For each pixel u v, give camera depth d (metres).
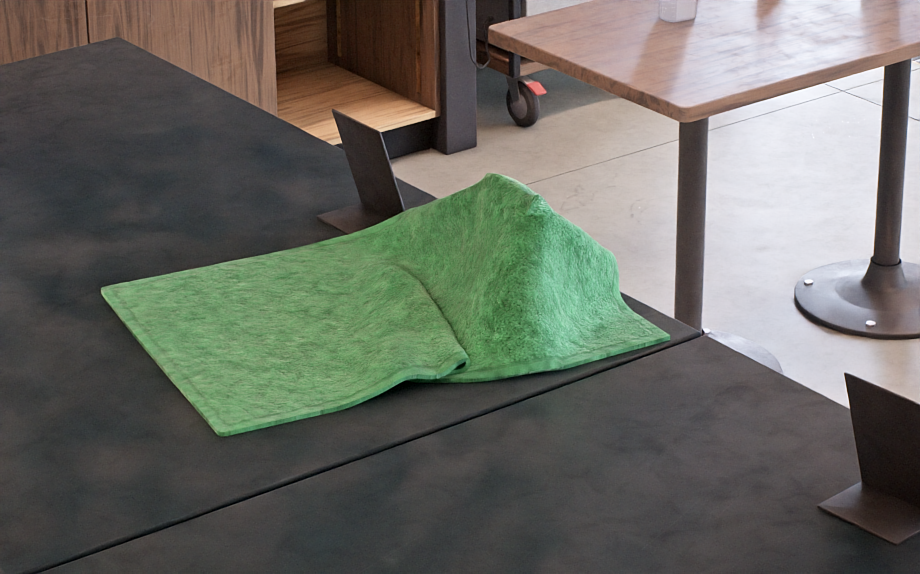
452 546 1.657
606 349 1.927
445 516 1.695
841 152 6.187
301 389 1.869
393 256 2.099
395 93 6.267
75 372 1.909
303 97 6.249
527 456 1.774
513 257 1.935
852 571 1.617
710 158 6.155
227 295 2.030
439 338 1.914
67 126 2.419
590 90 6.630
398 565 1.635
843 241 5.660
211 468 1.763
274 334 1.960
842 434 1.798
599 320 1.969
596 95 6.593
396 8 6.169
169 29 5.549
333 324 1.976
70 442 1.801
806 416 1.825
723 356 1.922
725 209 5.845
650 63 4.566
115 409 1.850
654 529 1.674
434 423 1.824
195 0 5.566
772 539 1.659
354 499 1.719
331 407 1.841
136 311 2.003
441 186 6.000
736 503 1.706
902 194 5.229
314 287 2.043
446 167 6.116
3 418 1.837
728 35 4.717
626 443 1.791
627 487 1.730
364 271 2.059
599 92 6.615
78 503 1.716
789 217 5.796
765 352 5.087
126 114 2.448
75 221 2.192
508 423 1.822
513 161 6.149
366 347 1.924
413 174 6.075
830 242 5.655
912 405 1.627
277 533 1.676
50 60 2.609
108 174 2.297
